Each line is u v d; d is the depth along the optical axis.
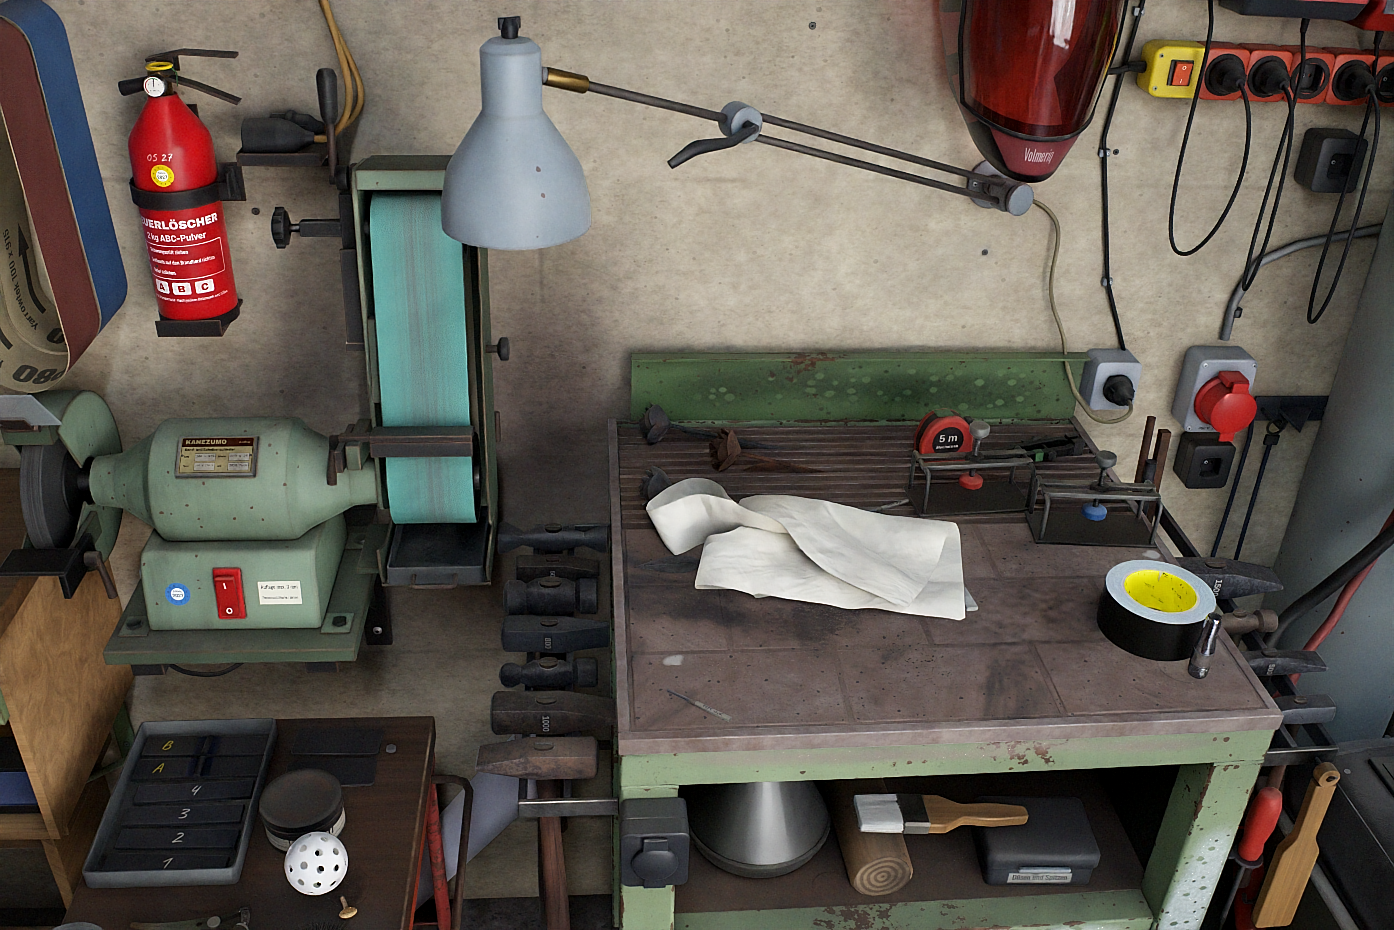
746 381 1.696
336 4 1.428
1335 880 1.433
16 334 1.469
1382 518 1.617
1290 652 1.398
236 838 1.528
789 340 1.701
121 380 1.648
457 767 2.055
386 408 1.425
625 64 1.492
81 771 1.673
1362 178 1.645
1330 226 1.678
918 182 1.478
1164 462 1.689
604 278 1.632
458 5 1.440
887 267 1.657
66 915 1.425
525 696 1.319
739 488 1.579
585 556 1.857
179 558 1.454
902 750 1.208
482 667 1.950
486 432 1.442
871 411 1.737
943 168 1.487
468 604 1.885
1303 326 1.756
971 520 1.531
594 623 1.436
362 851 1.533
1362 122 1.604
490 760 1.254
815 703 1.224
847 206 1.609
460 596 1.876
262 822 1.566
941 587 1.388
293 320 1.625
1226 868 1.663
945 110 1.553
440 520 1.499
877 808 1.413
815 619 1.339
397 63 1.468
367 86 1.479
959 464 1.517
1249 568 1.526
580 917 2.196
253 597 1.473
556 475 1.781
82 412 1.457
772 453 1.654
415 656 1.928
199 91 1.464
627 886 1.207
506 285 1.626
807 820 1.397
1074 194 1.625
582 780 2.093
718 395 1.704
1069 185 1.618
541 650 1.434
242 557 1.461
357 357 1.661
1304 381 1.804
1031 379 1.732
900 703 1.229
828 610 1.357
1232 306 1.715
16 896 2.134
